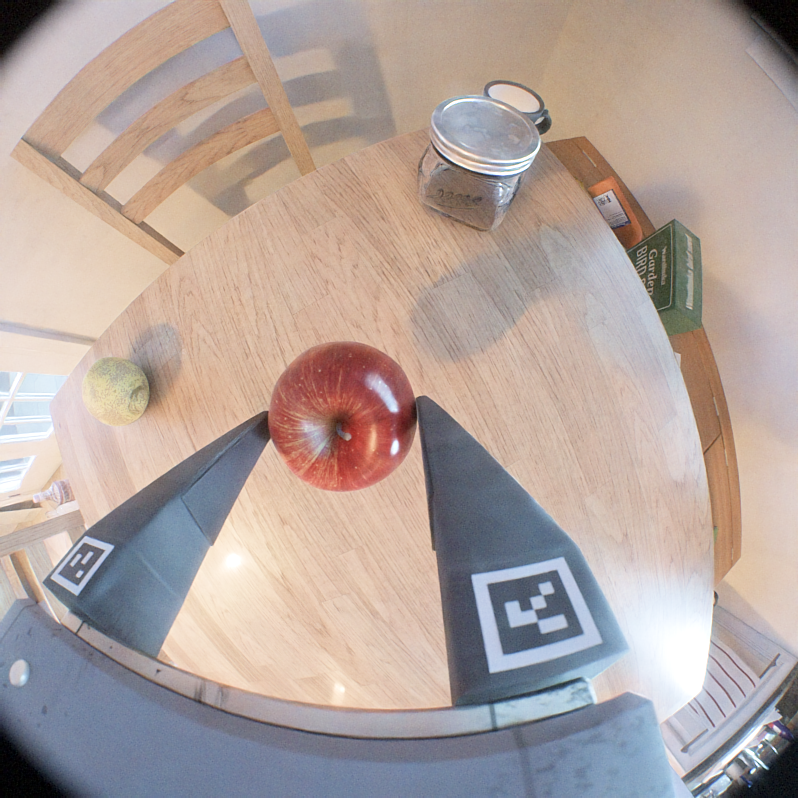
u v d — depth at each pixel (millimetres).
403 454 128
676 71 195
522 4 249
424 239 257
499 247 255
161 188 344
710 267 442
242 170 516
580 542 251
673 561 247
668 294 326
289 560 256
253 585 256
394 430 119
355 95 452
